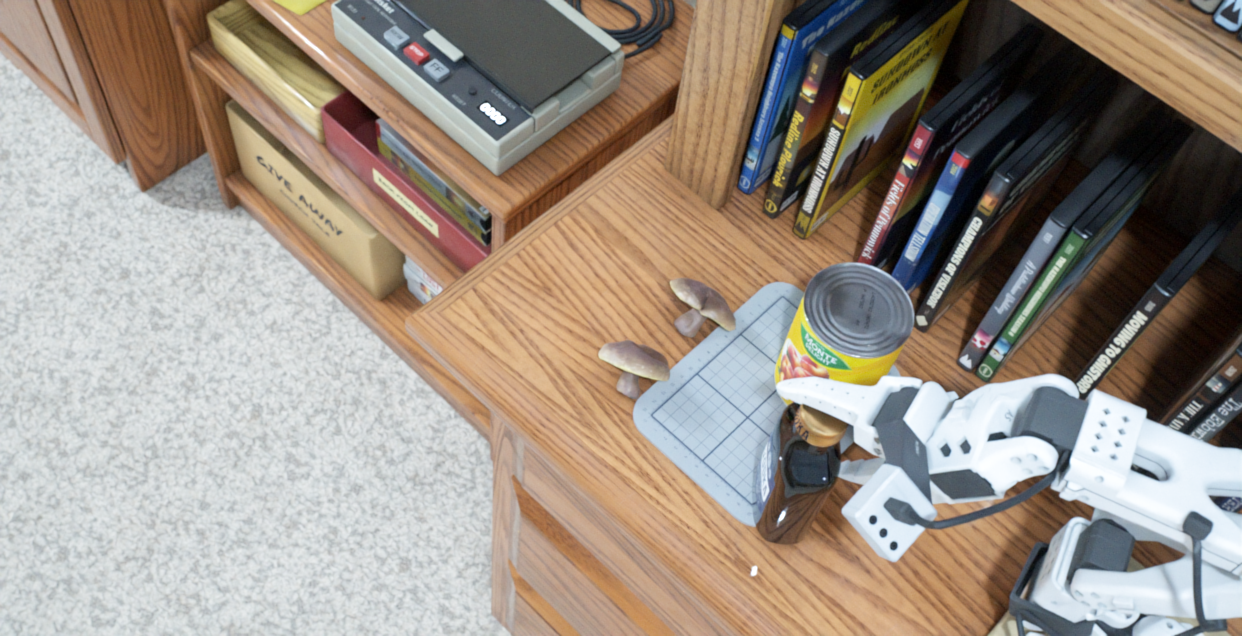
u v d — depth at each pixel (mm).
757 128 964
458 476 1669
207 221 1852
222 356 1736
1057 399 663
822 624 842
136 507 1612
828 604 850
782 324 962
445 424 1708
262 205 1783
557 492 1052
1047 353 970
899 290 863
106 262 1801
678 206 1017
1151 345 982
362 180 1489
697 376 932
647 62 1273
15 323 1738
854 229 1019
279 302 1789
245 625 1543
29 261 1792
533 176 1186
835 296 856
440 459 1680
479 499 1654
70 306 1759
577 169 1216
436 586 1588
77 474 1629
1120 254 1026
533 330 945
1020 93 852
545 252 983
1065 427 654
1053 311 971
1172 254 1031
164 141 1830
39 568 1561
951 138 879
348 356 1751
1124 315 995
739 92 903
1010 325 891
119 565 1571
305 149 1515
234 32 1585
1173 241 1038
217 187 1885
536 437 909
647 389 926
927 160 867
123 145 1777
